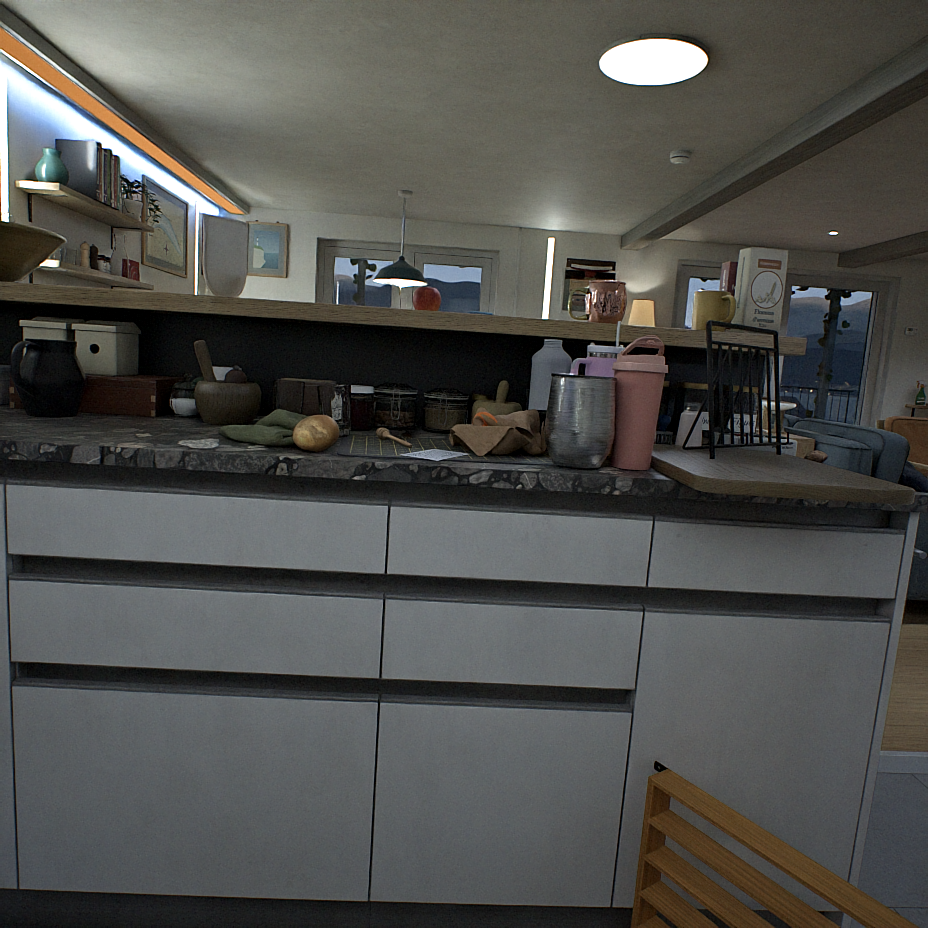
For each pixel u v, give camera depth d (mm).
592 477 1100
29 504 1082
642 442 1171
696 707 1180
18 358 1285
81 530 1091
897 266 6284
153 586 1111
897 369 6419
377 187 4984
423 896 1209
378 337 1683
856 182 4047
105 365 1501
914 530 1151
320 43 2703
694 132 3414
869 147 3441
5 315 1639
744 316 1625
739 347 1300
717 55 2576
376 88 3128
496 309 6187
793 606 1210
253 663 1134
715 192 4060
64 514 1087
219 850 1179
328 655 1138
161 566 1152
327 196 5378
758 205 4748
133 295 1496
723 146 3590
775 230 5493
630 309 6237
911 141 3313
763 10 2236
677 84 2862
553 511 1121
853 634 1173
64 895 1233
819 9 2203
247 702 1143
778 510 1184
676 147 3660
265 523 1102
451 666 1150
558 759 1182
